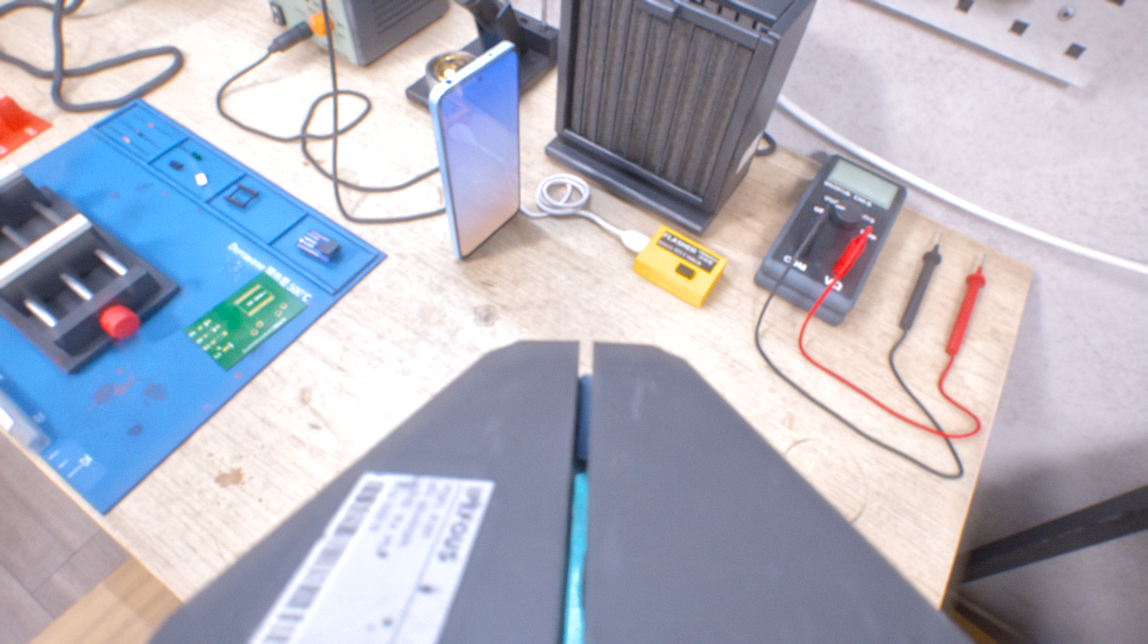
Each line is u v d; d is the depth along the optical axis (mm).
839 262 462
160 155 518
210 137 542
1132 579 772
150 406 402
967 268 535
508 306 472
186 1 647
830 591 56
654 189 531
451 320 461
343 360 436
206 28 625
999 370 480
